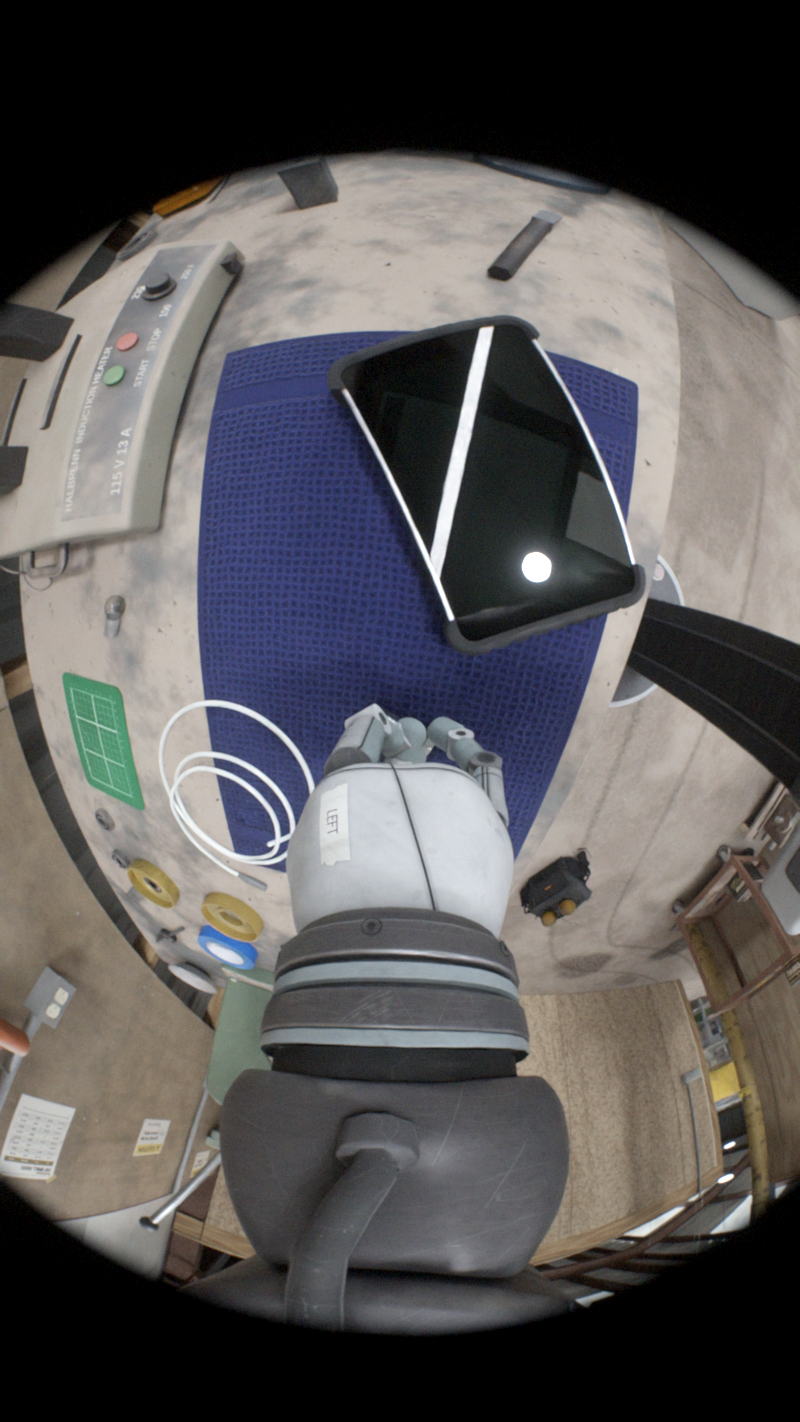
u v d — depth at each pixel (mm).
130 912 572
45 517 125
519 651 237
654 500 166
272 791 323
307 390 153
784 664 300
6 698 256
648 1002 2197
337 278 88
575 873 1397
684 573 864
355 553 215
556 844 1488
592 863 1535
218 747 305
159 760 321
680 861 1500
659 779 1268
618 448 151
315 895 74
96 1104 252
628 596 175
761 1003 874
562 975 2185
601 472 143
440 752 283
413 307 109
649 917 1767
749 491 611
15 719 382
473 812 87
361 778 92
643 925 1815
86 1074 279
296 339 126
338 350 134
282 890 407
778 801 1120
